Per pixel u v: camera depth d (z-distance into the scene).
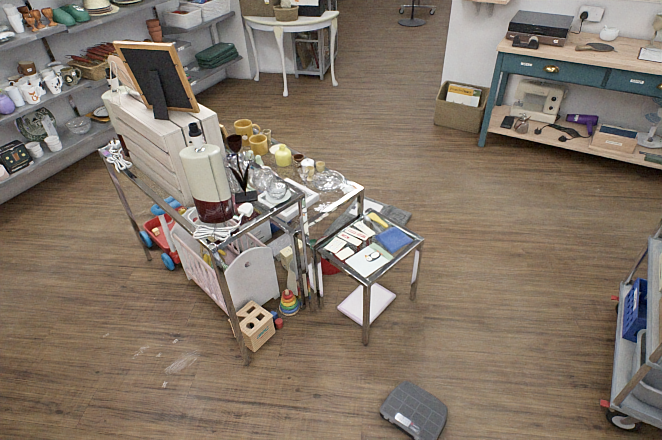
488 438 1.727
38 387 1.962
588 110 3.329
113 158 1.988
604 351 2.004
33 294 2.392
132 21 3.515
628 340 1.831
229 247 2.495
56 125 3.123
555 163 3.199
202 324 2.201
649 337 1.490
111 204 3.001
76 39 3.170
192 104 1.582
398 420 1.754
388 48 5.181
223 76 4.625
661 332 1.483
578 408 1.805
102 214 2.919
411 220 2.762
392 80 4.454
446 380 1.923
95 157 3.491
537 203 2.850
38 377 2.001
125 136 1.838
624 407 1.597
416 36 5.482
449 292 2.305
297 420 1.810
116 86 1.825
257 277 2.111
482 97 3.610
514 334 2.092
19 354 2.099
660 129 3.157
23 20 2.833
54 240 2.733
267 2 3.839
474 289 2.314
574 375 1.919
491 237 2.617
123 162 1.937
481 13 3.308
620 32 2.938
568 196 2.895
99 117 3.319
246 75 4.595
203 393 1.916
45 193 3.130
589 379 1.902
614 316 2.150
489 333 2.101
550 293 2.275
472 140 3.489
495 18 3.279
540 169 3.146
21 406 1.895
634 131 2.888
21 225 2.859
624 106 3.188
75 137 3.103
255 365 2.013
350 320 2.189
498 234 2.635
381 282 2.375
